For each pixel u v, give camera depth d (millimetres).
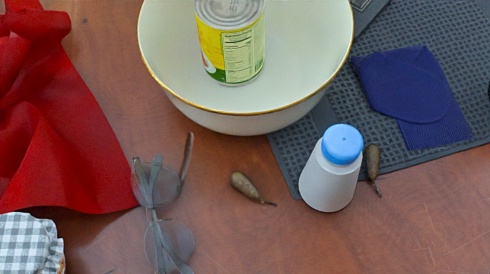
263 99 663
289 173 631
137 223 605
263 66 676
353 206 615
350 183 564
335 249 592
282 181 629
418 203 618
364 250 592
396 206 616
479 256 589
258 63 653
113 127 661
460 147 648
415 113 665
